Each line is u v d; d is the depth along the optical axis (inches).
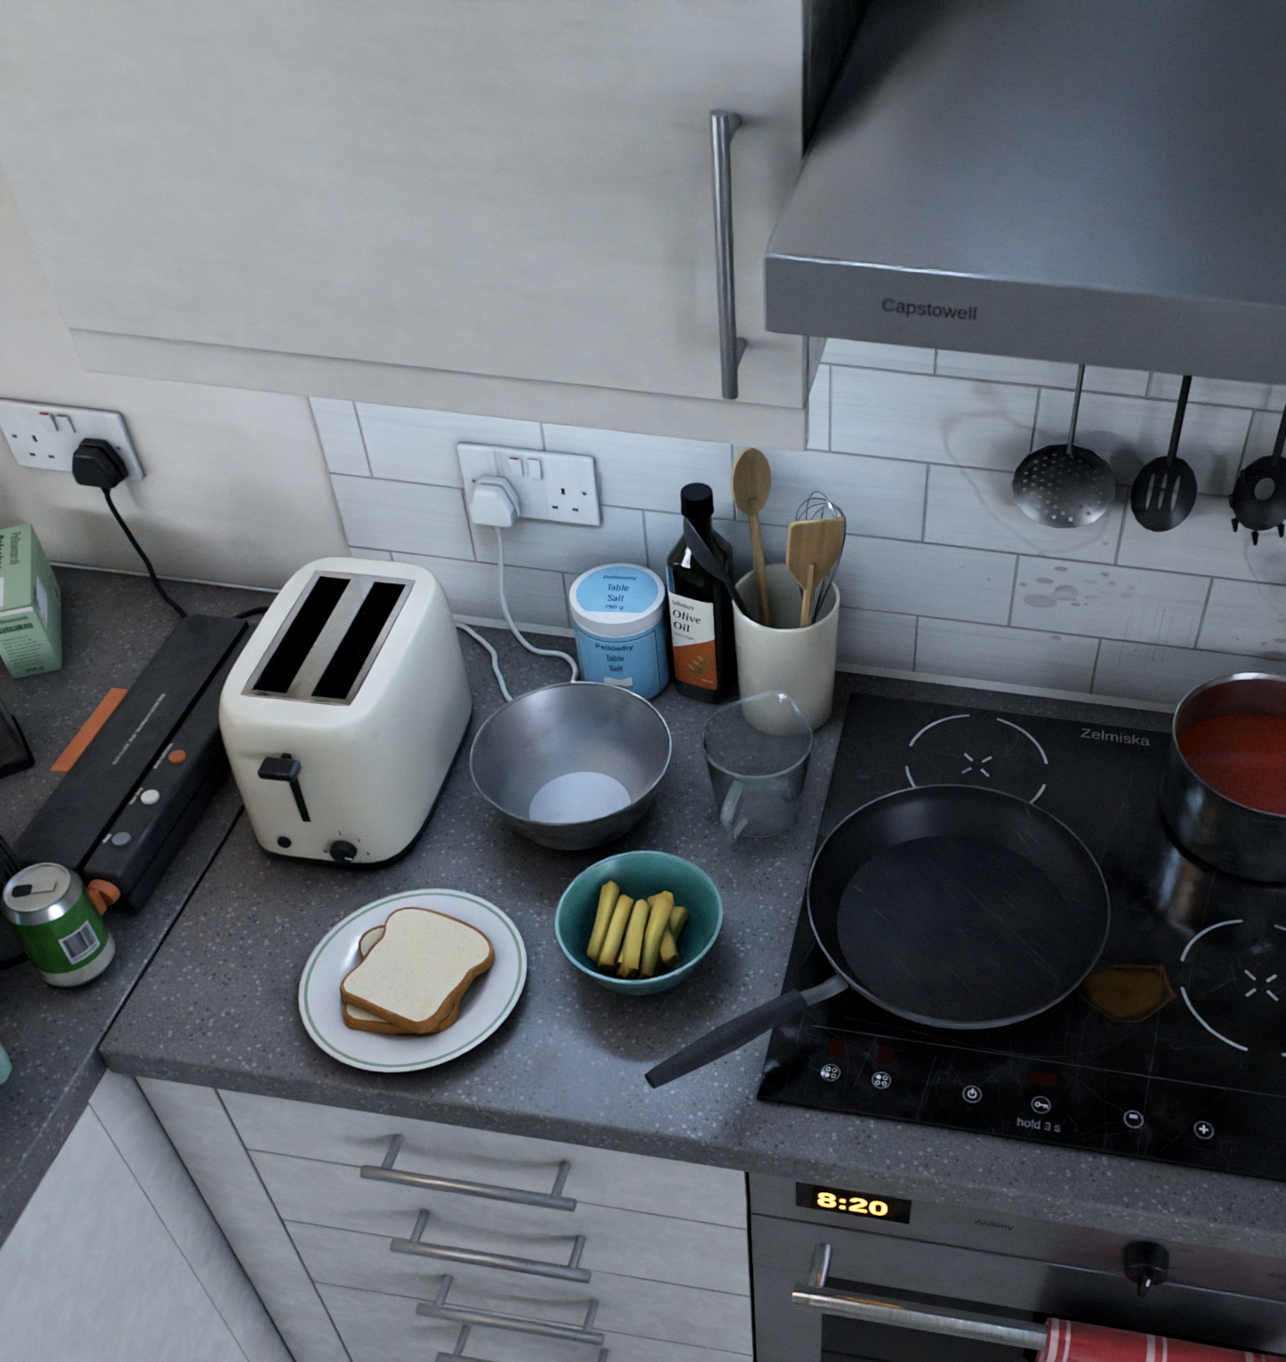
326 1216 60.65
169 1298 60.05
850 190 33.78
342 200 40.92
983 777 61.85
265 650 55.82
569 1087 51.42
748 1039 49.84
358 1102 51.88
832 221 33.64
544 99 37.97
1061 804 60.85
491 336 43.17
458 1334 67.09
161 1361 60.14
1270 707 61.66
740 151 38.06
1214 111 33.57
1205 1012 53.79
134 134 40.58
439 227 41.00
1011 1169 49.52
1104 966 55.15
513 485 62.21
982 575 61.90
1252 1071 52.09
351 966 54.24
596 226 40.19
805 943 55.64
